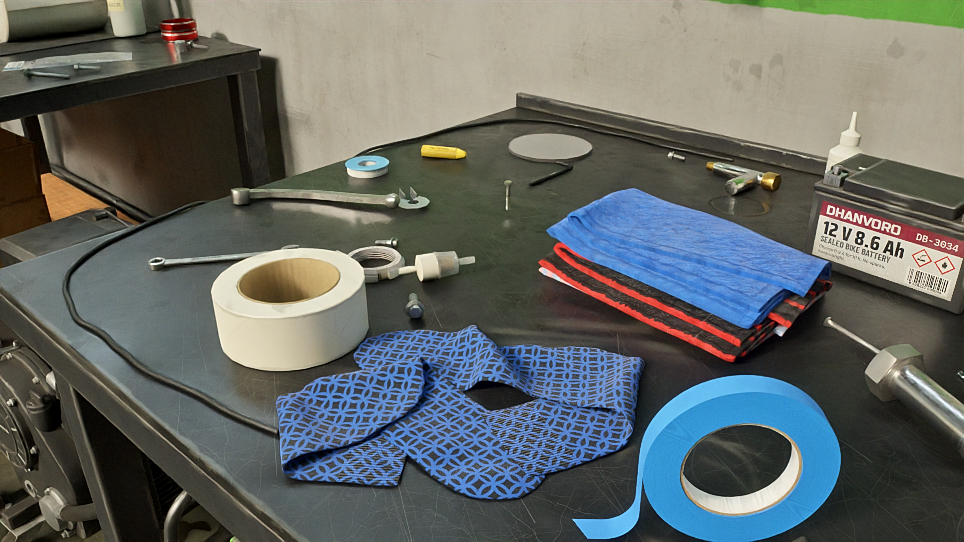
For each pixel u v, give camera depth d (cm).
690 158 105.0
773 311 62.0
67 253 79.6
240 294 61.5
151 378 59.6
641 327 65.9
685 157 105.4
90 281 74.0
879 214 69.8
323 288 67.7
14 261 128.7
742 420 40.6
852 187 70.9
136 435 59.3
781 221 85.9
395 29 149.6
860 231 71.5
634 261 67.9
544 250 79.5
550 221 86.2
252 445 52.5
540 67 129.5
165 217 87.4
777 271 64.4
